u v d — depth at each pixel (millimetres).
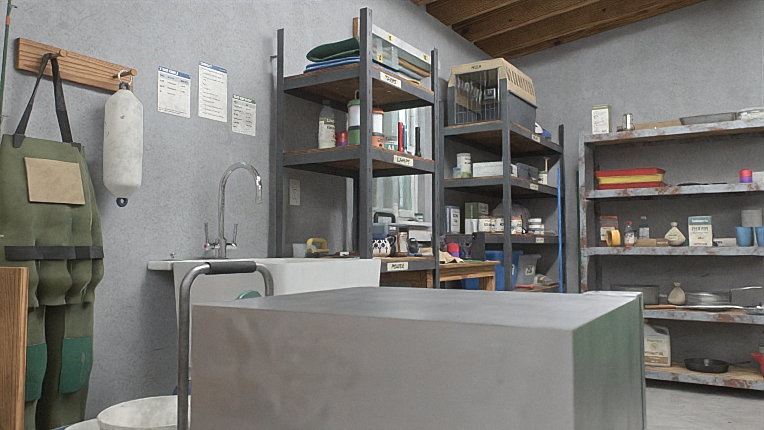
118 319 1963
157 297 2091
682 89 4234
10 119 1700
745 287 3976
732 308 3930
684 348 4147
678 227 4204
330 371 762
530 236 3902
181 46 2215
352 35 3156
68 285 1653
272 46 2632
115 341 1951
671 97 4269
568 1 4066
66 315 1704
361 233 2305
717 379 3641
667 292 4220
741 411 3324
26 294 1431
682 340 4156
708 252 3699
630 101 4412
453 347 679
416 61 3662
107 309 1931
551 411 620
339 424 751
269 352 813
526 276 4173
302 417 780
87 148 1892
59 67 1805
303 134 2790
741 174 3783
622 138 3997
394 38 3320
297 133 2754
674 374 3765
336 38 3035
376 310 802
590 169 4539
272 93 2621
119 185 1859
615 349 812
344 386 750
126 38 2023
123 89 1915
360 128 2331
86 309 1761
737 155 4037
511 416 641
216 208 2331
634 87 4403
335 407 755
